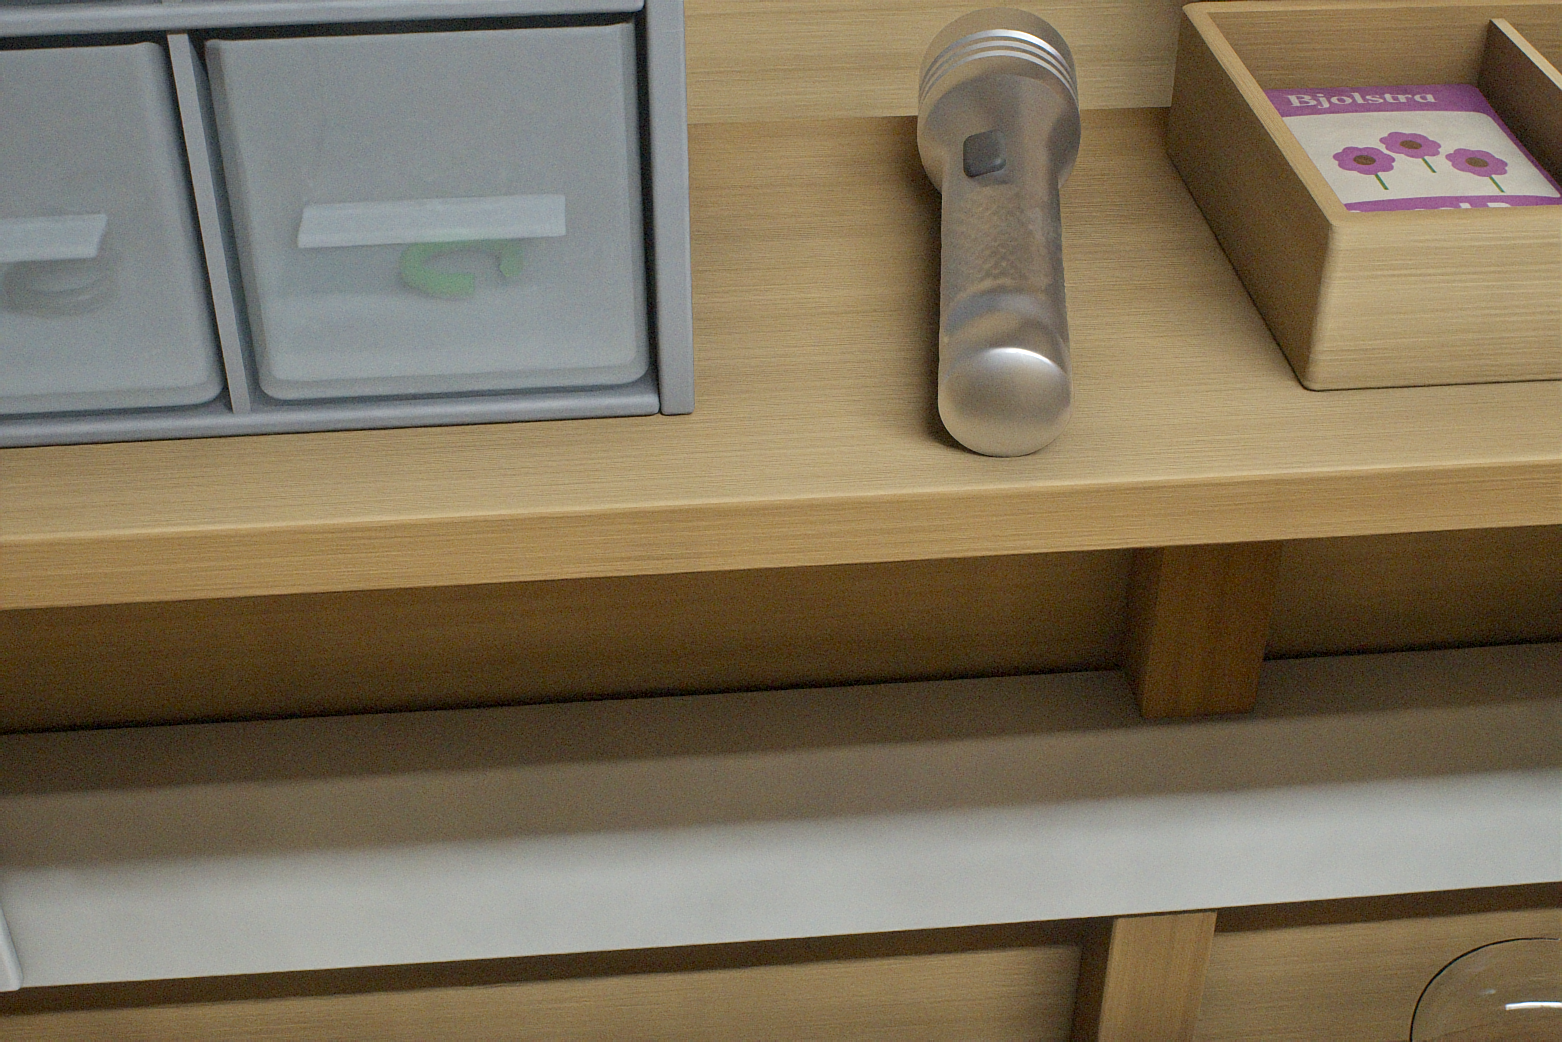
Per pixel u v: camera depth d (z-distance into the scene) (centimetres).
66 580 44.0
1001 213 48.7
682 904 79.2
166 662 75.7
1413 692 78.0
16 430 45.8
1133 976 85.0
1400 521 46.5
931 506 45.1
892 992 89.9
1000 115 52.4
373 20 41.1
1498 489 46.3
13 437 45.8
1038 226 48.7
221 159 44.2
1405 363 47.9
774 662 78.4
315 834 75.3
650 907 79.1
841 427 46.9
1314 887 82.0
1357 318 47.1
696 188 57.0
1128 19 64.7
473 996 87.5
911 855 78.8
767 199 56.5
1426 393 48.2
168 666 75.8
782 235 54.7
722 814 76.6
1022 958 89.4
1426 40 57.3
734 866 78.2
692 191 56.9
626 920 79.4
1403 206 50.6
